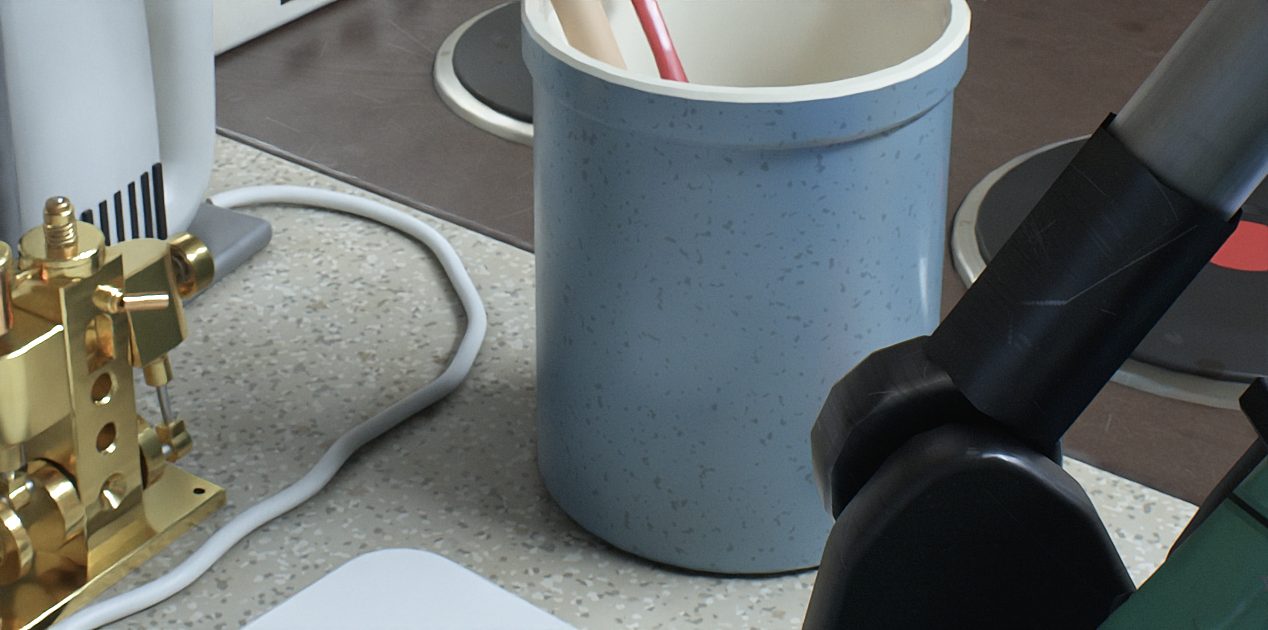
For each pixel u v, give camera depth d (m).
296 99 0.995
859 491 0.255
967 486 0.248
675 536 0.689
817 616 0.256
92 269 0.665
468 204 0.910
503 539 0.711
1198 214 0.245
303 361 0.801
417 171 0.936
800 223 0.646
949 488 0.248
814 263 0.652
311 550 0.708
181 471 0.735
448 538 0.712
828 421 0.261
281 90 1.003
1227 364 0.785
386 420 0.760
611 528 0.700
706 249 0.650
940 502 0.248
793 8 0.736
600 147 0.655
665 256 0.655
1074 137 0.951
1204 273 0.838
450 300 0.835
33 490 0.681
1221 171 0.244
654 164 0.646
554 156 0.675
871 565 0.251
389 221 0.881
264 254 0.867
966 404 0.256
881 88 0.635
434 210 0.908
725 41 0.744
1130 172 0.246
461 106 0.978
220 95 1.000
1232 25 0.243
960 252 0.862
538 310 0.712
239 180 0.919
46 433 0.683
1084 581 0.253
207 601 0.687
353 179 0.932
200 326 0.823
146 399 0.782
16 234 0.741
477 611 0.652
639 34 0.736
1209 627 0.226
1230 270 0.843
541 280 0.703
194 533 0.716
